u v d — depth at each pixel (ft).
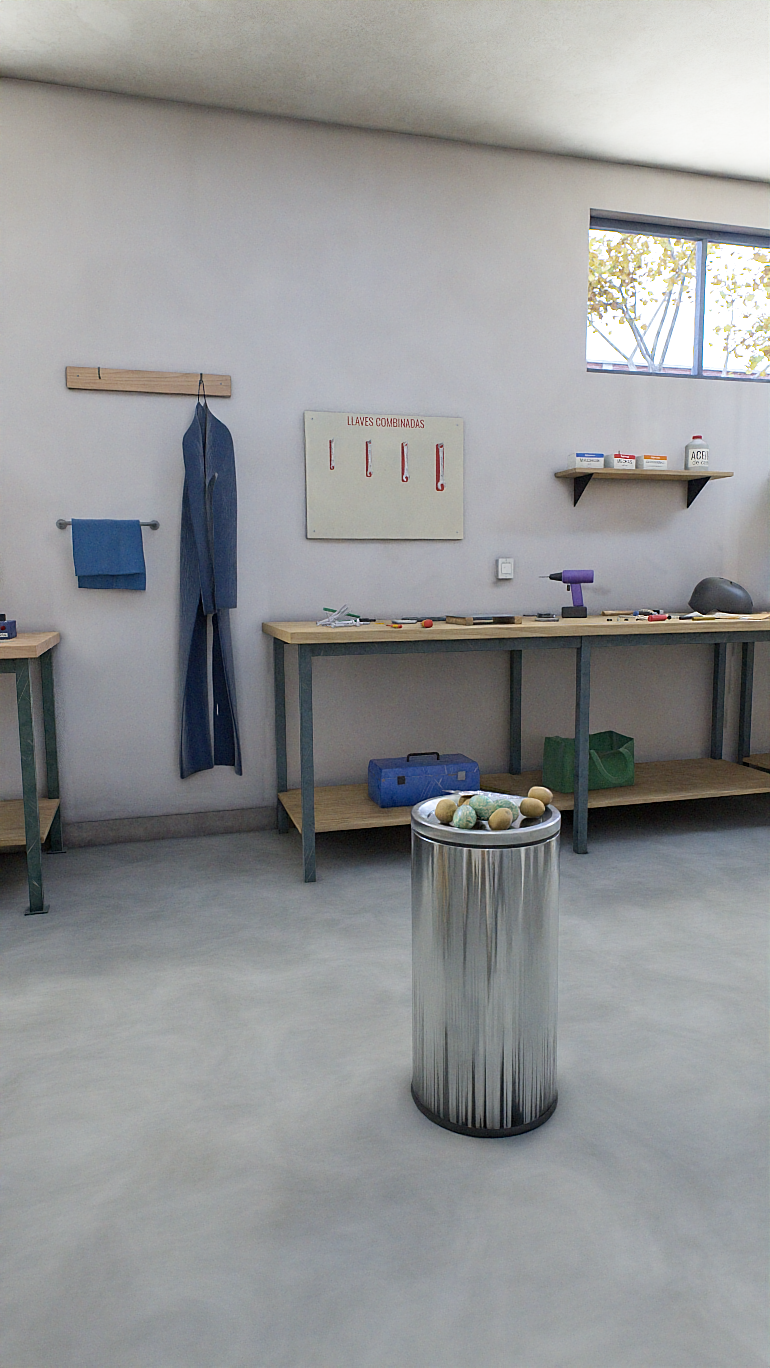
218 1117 5.624
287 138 11.148
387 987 7.390
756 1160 5.171
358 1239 4.577
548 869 5.349
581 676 10.640
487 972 5.264
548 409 12.560
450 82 10.375
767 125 11.445
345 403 11.740
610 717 13.427
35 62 9.922
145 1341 3.981
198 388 11.127
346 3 8.950
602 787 11.872
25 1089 5.959
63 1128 5.530
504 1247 4.514
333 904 9.293
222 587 10.950
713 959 7.881
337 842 11.491
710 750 14.005
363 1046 6.460
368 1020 6.840
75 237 10.603
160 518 11.250
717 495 13.498
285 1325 4.057
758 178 12.954
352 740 12.315
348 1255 4.470
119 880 10.107
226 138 10.948
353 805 11.127
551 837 5.353
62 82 10.317
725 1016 6.859
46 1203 4.867
